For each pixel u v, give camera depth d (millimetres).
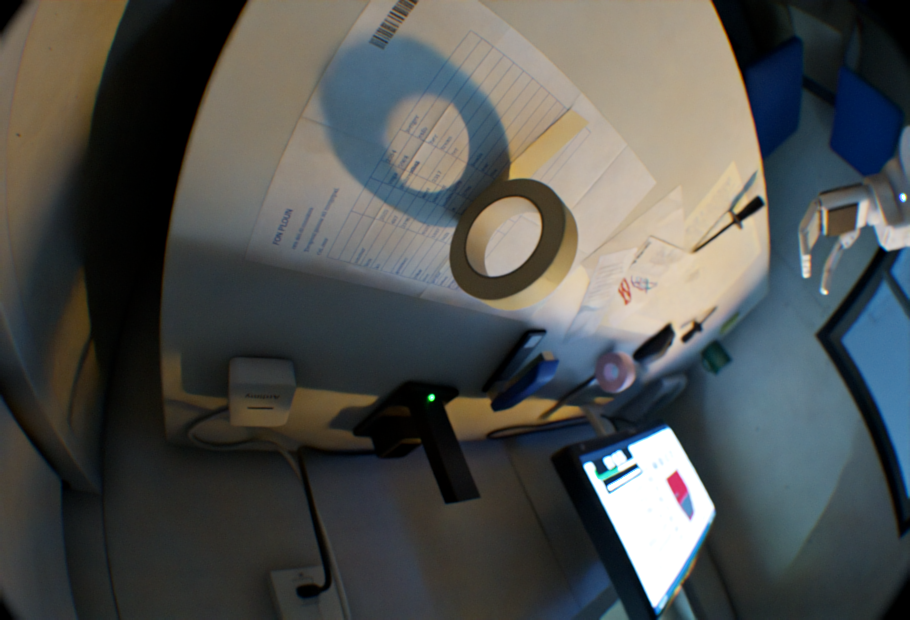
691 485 667
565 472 497
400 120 184
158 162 397
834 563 428
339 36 134
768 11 541
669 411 1191
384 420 441
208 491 352
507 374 478
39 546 80
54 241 130
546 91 195
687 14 155
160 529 273
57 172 107
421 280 292
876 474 420
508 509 623
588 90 201
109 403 323
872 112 301
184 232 179
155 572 230
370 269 263
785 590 558
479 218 241
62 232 141
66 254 156
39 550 77
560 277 204
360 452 531
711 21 159
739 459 924
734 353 1024
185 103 415
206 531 314
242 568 308
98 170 178
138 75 174
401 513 502
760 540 748
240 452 421
